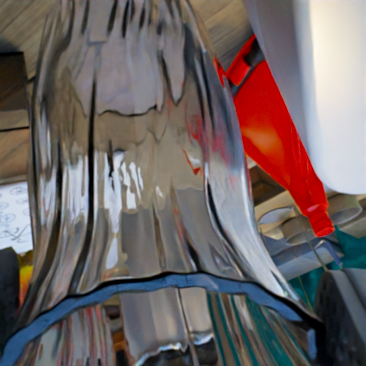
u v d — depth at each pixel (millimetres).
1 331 107
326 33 135
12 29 402
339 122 179
